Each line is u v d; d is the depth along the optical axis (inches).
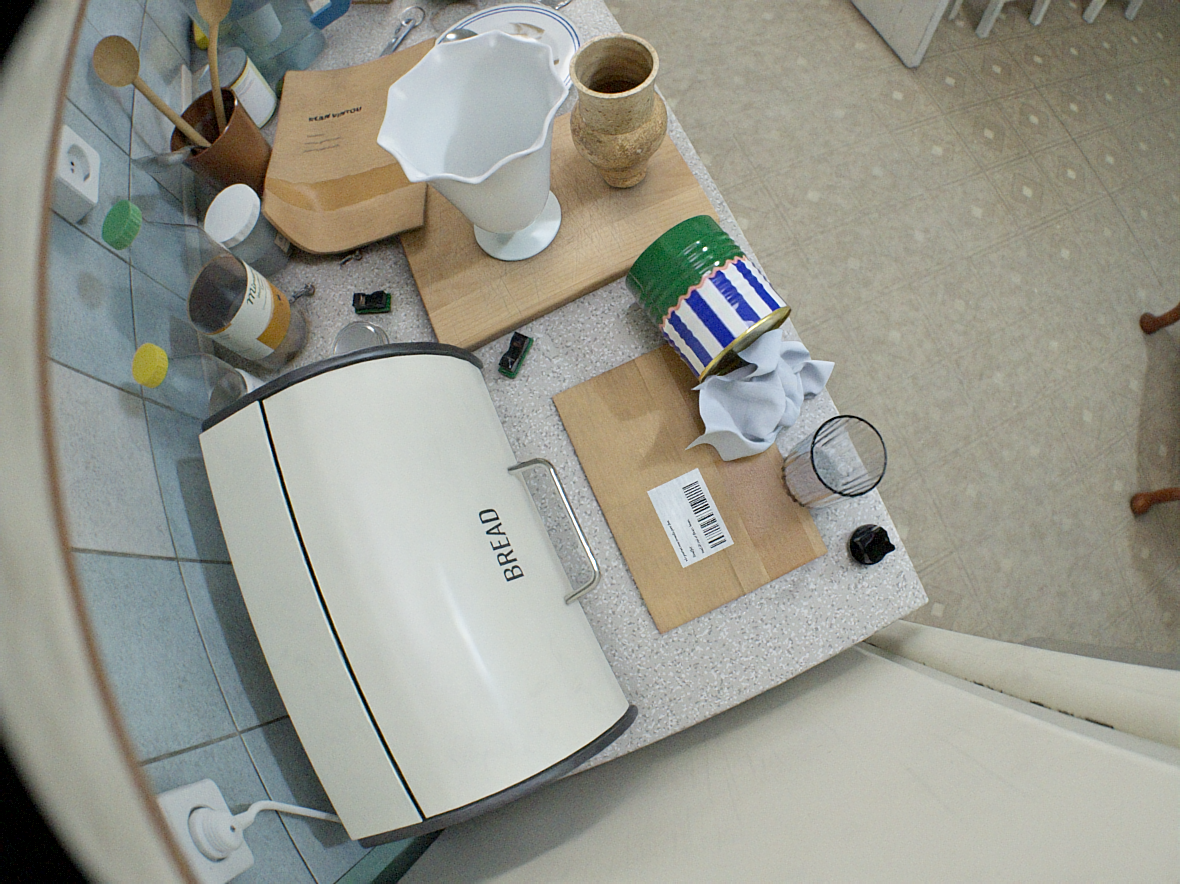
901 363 61.10
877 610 23.87
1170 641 55.51
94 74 18.02
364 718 16.31
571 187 26.45
